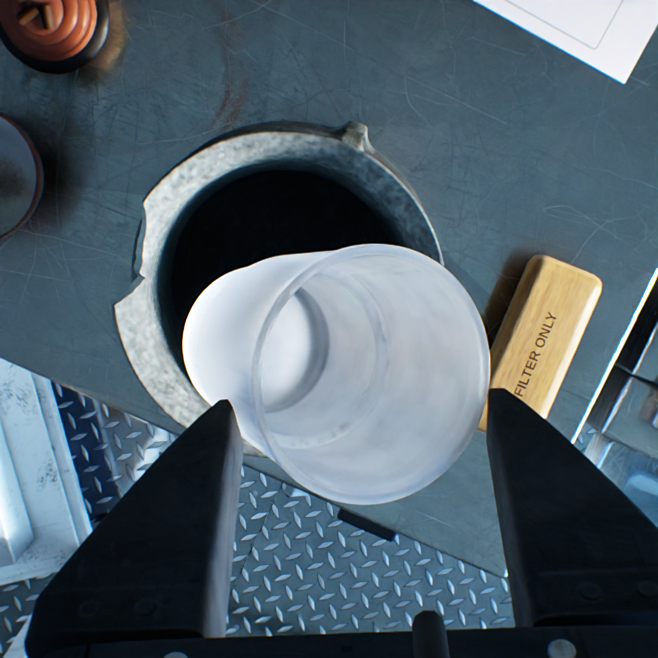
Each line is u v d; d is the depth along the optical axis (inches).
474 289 26.69
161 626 9.37
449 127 26.15
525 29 25.87
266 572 64.26
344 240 25.98
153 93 25.84
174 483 10.94
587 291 25.19
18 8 23.22
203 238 25.53
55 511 57.34
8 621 64.19
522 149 26.27
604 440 31.93
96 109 25.85
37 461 56.96
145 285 19.47
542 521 10.17
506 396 11.87
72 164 26.01
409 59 25.91
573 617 9.23
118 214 26.20
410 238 19.40
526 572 9.73
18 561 57.64
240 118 25.98
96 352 26.63
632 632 8.77
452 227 26.47
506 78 26.04
